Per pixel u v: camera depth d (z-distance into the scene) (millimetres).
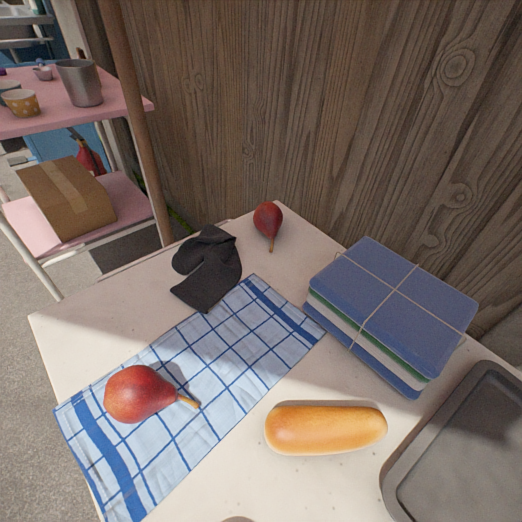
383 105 551
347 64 569
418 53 475
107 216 1179
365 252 497
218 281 544
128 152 1957
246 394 406
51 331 455
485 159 466
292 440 341
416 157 545
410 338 385
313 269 585
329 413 360
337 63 581
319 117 678
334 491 340
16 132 759
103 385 401
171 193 1665
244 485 338
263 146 862
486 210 501
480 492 345
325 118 658
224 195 1199
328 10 553
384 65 517
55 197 1048
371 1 492
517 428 398
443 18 434
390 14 475
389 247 685
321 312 472
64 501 853
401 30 475
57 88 977
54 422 991
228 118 935
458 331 397
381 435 354
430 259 618
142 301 505
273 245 608
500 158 452
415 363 367
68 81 824
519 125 419
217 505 324
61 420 368
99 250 1562
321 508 329
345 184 696
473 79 436
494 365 441
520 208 457
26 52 1746
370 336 415
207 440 365
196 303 496
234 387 412
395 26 478
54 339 446
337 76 593
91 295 506
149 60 1178
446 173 514
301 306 520
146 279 539
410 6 453
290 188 858
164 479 334
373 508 332
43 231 1150
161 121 1349
